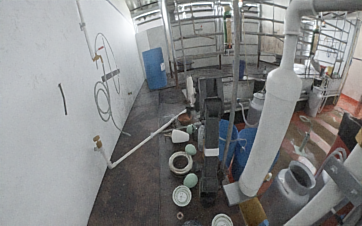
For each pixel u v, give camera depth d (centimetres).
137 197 56.2
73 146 52.1
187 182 51.9
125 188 62.2
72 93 53.7
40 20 28.3
